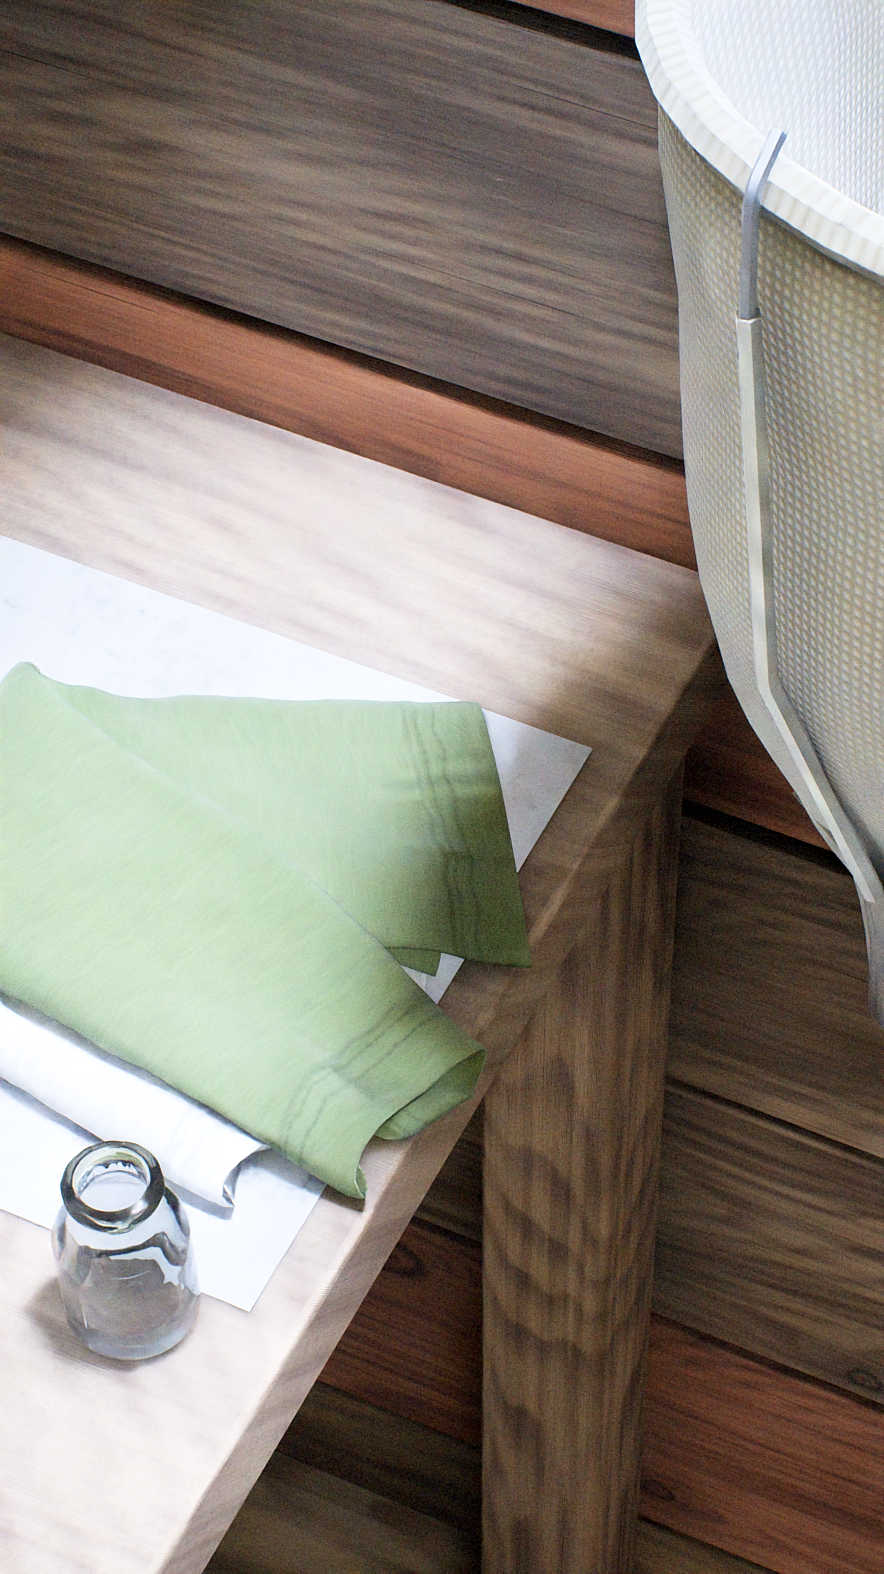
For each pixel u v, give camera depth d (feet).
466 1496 5.664
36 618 4.013
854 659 2.908
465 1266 5.225
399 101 3.789
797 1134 4.690
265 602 4.031
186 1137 3.556
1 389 4.228
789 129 3.086
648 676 3.965
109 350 4.238
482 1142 4.678
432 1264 5.259
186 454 4.165
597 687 3.956
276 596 4.036
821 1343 4.975
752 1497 5.313
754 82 3.000
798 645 2.958
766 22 2.999
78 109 3.996
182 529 4.096
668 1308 5.076
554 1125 4.567
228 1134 3.562
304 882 3.666
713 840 4.365
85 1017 3.585
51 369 4.247
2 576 4.050
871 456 2.732
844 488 2.782
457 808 3.826
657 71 2.682
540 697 3.948
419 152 3.824
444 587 4.043
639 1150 4.687
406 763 3.852
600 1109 4.503
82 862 3.646
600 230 3.790
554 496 4.085
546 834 3.836
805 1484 5.229
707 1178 4.831
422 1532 5.581
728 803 4.309
